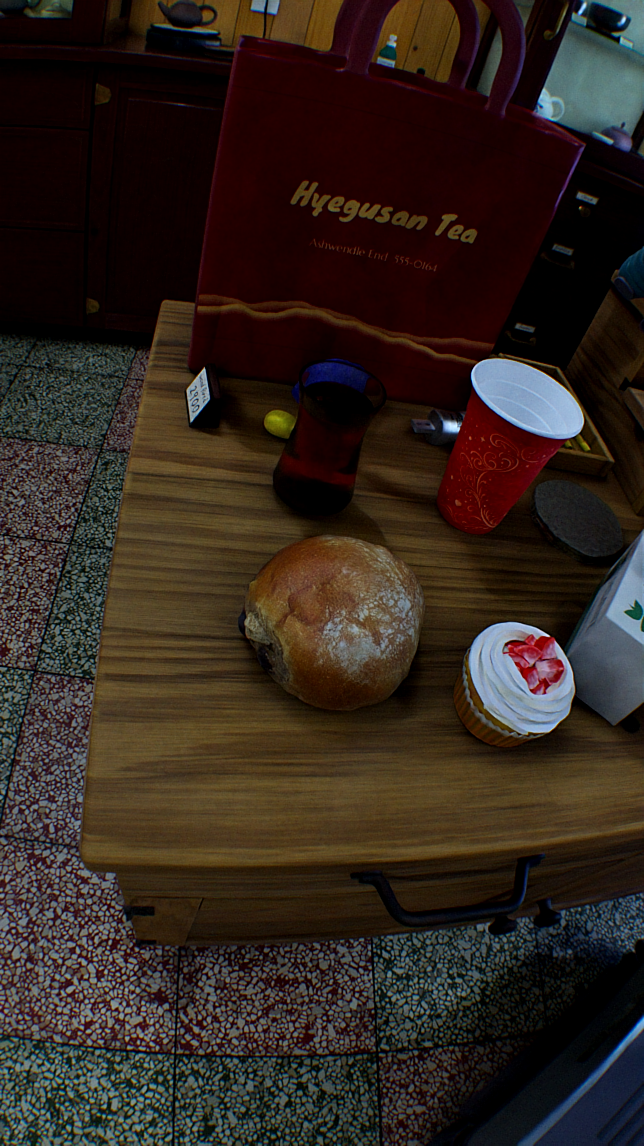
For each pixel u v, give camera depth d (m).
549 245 1.517
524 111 0.422
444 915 0.365
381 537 0.422
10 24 0.969
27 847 0.851
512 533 0.458
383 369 0.505
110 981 0.761
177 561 0.368
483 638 0.336
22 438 1.383
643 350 0.510
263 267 0.425
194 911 0.471
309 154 0.362
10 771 0.918
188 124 1.211
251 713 0.318
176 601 0.351
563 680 0.322
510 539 0.453
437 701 0.350
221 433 0.451
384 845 0.289
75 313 1.558
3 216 1.310
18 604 1.113
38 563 1.181
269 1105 0.697
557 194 0.389
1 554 1.171
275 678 0.325
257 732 0.312
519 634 0.336
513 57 0.313
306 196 0.385
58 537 1.233
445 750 0.331
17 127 1.150
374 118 0.345
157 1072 0.694
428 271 0.437
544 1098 0.580
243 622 0.334
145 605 0.344
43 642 1.079
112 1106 0.647
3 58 0.998
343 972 0.847
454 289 0.450
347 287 0.443
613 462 0.524
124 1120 0.638
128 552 0.364
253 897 0.430
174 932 0.594
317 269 0.430
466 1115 0.683
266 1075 0.725
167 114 1.185
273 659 0.320
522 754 0.340
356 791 0.304
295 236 0.408
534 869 0.462
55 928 0.788
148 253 1.454
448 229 0.411
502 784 0.325
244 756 0.303
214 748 0.301
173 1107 0.667
